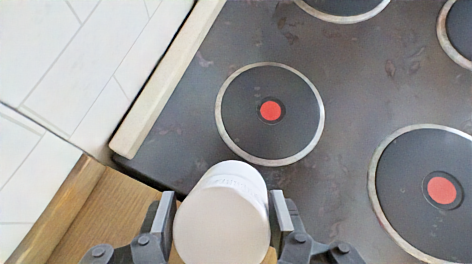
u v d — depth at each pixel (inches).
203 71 17.34
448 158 16.86
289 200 6.89
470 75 18.73
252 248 6.33
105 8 10.07
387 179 16.24
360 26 19.08
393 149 16.73
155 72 15.55
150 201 14.85
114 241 14.24
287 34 18.48
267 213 6.71
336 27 18.91
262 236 6.27
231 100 16.67
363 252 15.44
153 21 13.54
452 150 17.01
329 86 17.79
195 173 15.73
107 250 5.23
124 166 15.95
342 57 18.39
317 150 16.67
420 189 16.25
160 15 13.92
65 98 10.21
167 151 15.91
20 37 7.69
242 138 16.14
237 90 16.86
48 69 8.92
